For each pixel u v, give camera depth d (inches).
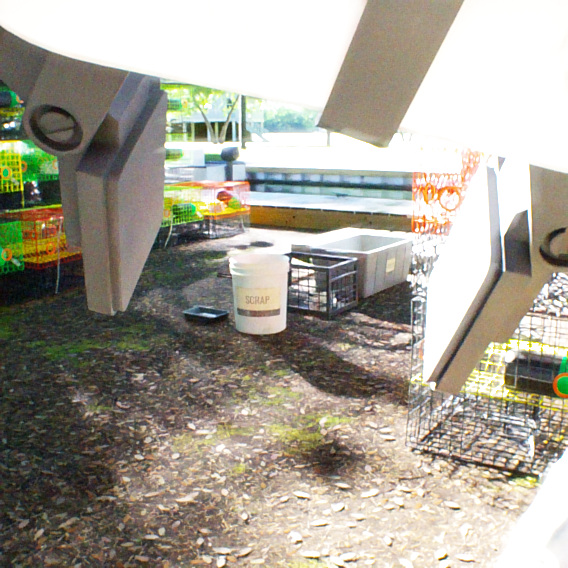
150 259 224.50
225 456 87.05
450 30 2.74
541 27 2.65
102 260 5.00
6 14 3.05
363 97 3.02
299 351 129.25
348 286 158.46
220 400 105.77
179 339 137.28
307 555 65.16
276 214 299.58
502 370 116.71
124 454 87.28
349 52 2.85
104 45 3.09
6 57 4.15
